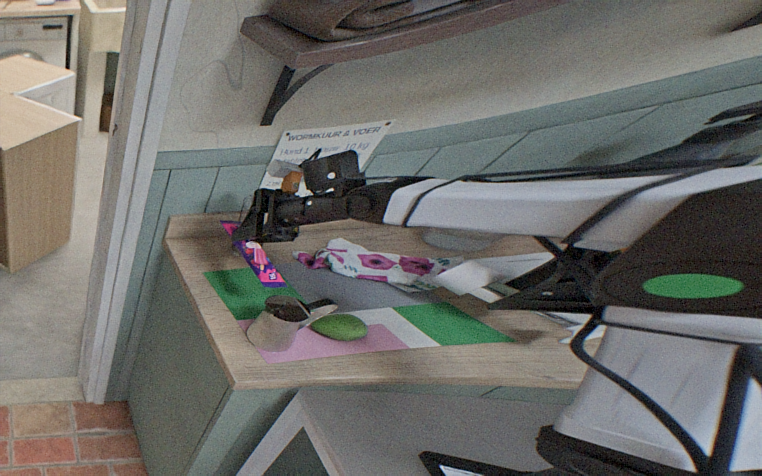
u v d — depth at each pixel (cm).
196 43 93.3
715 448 65.4
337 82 101.4
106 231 131.2
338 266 112.3
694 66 111.4
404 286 109.0
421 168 117.7
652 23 104.9
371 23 75.1
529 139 115.7
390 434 85.9
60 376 197.0
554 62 106.1
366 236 124.1
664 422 66.6
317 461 124.6
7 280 242.7
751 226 58.4
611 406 69.4
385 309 104.8
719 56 111.0
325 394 91.8
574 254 91.6
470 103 108.7
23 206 222.8
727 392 63.1
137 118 102.5
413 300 106.7
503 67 104.8
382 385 97.0
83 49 337.7
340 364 94.1
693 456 67.2
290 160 112.1
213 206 120.8
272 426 102.7
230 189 117.4
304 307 92.4
